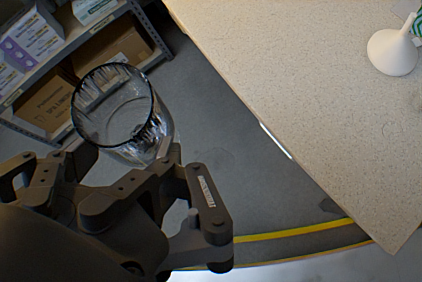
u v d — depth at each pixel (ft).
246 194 3.621
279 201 3.572
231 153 3.947
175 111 4.300
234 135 4.100
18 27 2.316
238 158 3.907
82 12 2.986
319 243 3.246
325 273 1.128
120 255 0.205
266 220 3.425
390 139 1.158
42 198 0.216
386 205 1.004
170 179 0.410
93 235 0.219
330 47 1.426
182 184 0.409
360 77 1.330
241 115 4.278
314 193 3.630
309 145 1.154
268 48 1.425
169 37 5.127
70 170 0.377
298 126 1.201
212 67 4.754
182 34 5.160
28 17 2.375
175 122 4.196
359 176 1.076
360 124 1.201
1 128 3.887
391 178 1.064
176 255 0.251
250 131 4.137
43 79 3.140
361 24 1.510
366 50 1.416
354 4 1.592
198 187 0.364
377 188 1.045
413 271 1.101
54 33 2.796
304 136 1.176
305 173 3.789
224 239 0.277
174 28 5.247
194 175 0.397
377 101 1.260
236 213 3.470
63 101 3.534
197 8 1.587
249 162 3.877
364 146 1.146
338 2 1.600
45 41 2.740
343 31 1.483
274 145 4.020
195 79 4.625
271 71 1.352
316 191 3.645
